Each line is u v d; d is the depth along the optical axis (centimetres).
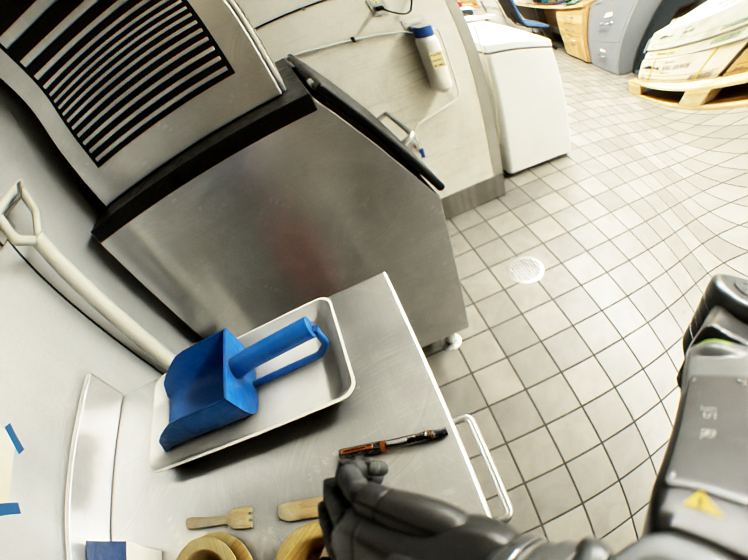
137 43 53.1
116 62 54.7
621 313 122.8
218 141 69.1
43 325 59.3
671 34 165.9
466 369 139.5
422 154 152.2
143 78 60.9
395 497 17.9
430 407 45.0
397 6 108.4
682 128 159.0
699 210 121.8
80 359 66.7
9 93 53.5
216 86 67.9
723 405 11.3
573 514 93.1
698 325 20.9
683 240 120.8
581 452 103.3
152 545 47.7
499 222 177.7
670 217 131.1
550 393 119.8
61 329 64.1
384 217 91.2
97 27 44.9
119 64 55.5
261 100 72.7
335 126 71.7
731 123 144.9
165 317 104.1
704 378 13.7
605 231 147.0
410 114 147.4
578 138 193.3
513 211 178.3
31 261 59.8
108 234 76.8
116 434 65.5
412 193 87.5
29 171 61.1
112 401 68.3
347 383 50.2
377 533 17.4
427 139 157.7
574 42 258.4
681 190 133.9
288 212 84.7
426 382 47.3
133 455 60.8
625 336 117.2
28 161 60.4
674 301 111.6
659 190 142.8
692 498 8.8
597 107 207.8
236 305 102.4
